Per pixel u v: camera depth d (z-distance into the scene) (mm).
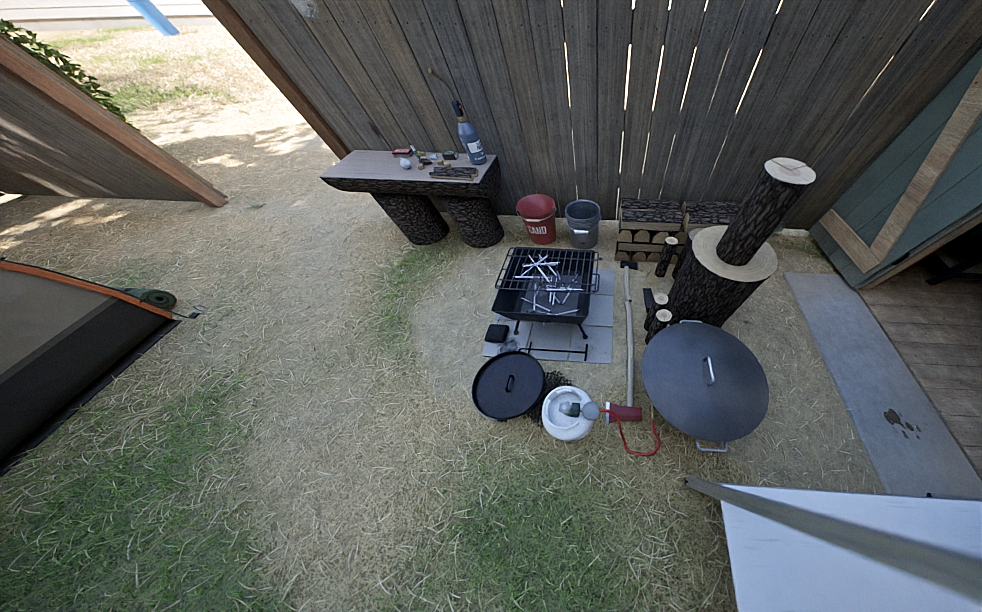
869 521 644
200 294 1328
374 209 1774
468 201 1291
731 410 755
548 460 914
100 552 750
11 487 834
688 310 1075
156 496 813
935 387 1075
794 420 1004
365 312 1274
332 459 907
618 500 838
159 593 690
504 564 756
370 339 1186
